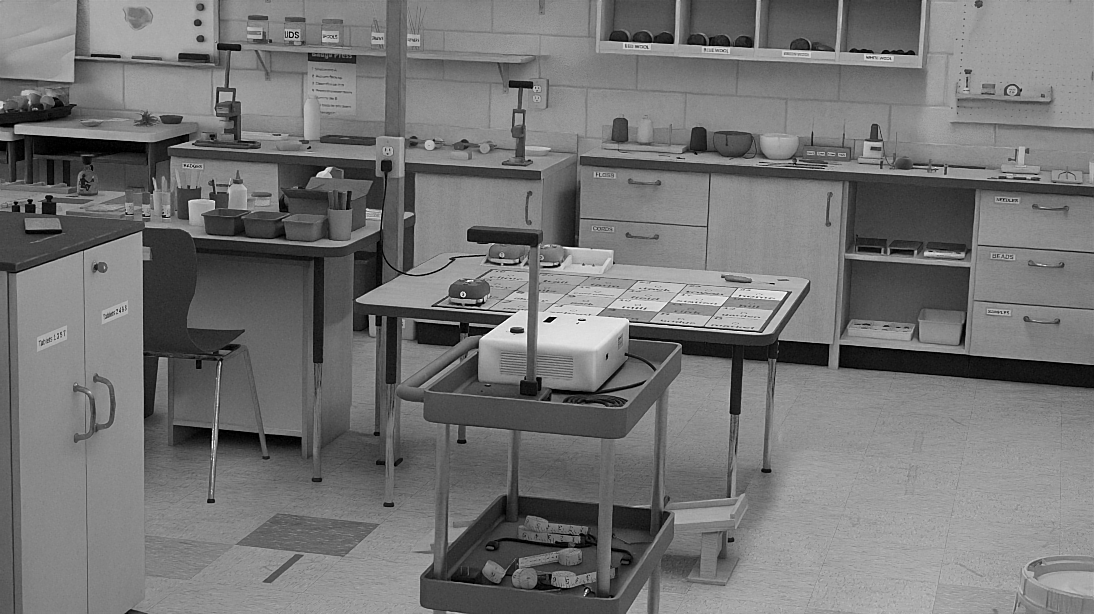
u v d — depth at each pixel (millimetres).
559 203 8014
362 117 8468
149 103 8683
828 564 5487
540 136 8261
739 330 5491
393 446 5848
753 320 5624
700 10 8046
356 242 5990
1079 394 7529
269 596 5101
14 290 4058
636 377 4010
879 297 8057
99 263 4372
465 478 6188
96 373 4423
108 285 4453
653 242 7861
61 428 4289
